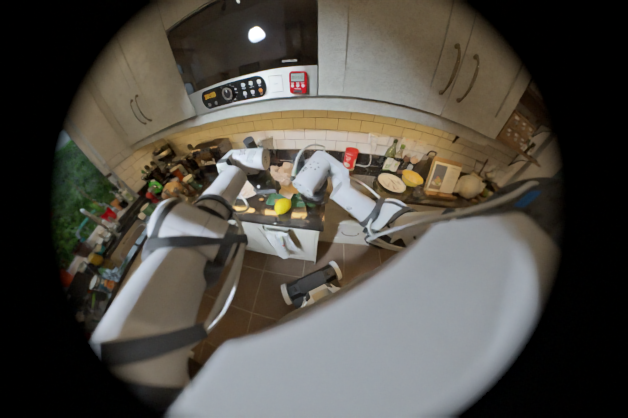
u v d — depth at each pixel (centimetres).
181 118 42.6
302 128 76.6
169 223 11.8
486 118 22.6
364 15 15.1
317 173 29.1
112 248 42.3
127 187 64.9
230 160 30.6
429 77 23.1
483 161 58.4
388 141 73.2
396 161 75.9
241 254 16.9
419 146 68.7
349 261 128.1
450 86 21.8
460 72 17.2
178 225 12.5
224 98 37.3
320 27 19.4
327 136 78.8
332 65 27.8
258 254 135.9
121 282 31.9
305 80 31.2
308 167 29.3
